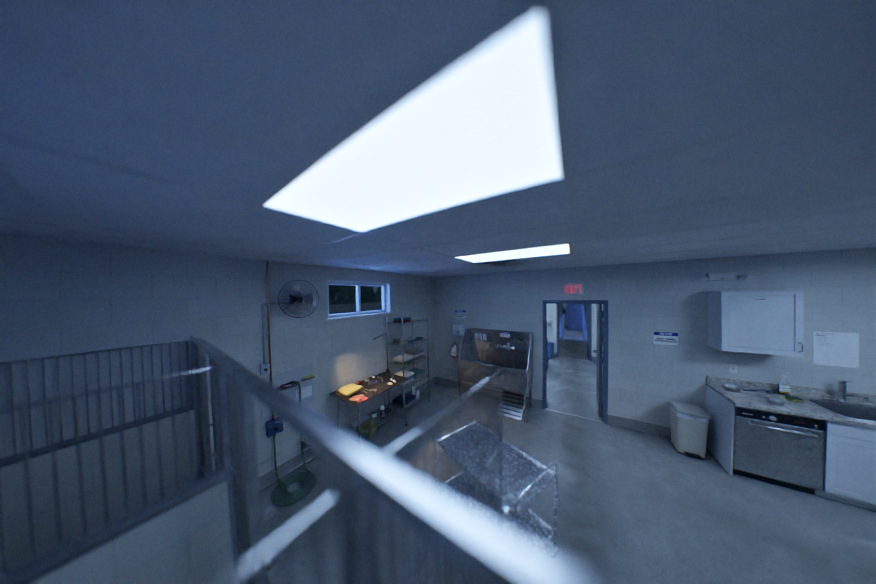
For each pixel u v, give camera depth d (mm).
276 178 725
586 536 1732
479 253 2250
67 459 1267
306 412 580
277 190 802
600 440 2925
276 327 2429
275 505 2046
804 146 565
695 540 1644
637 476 2298
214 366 1516
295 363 2593
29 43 298
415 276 4646
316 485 2294
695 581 1397
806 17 288
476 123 508
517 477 1579
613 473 2360
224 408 1102
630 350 3161
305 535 1778
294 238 1500
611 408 3291
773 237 1605
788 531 1652
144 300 1618
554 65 368
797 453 1958
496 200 962
